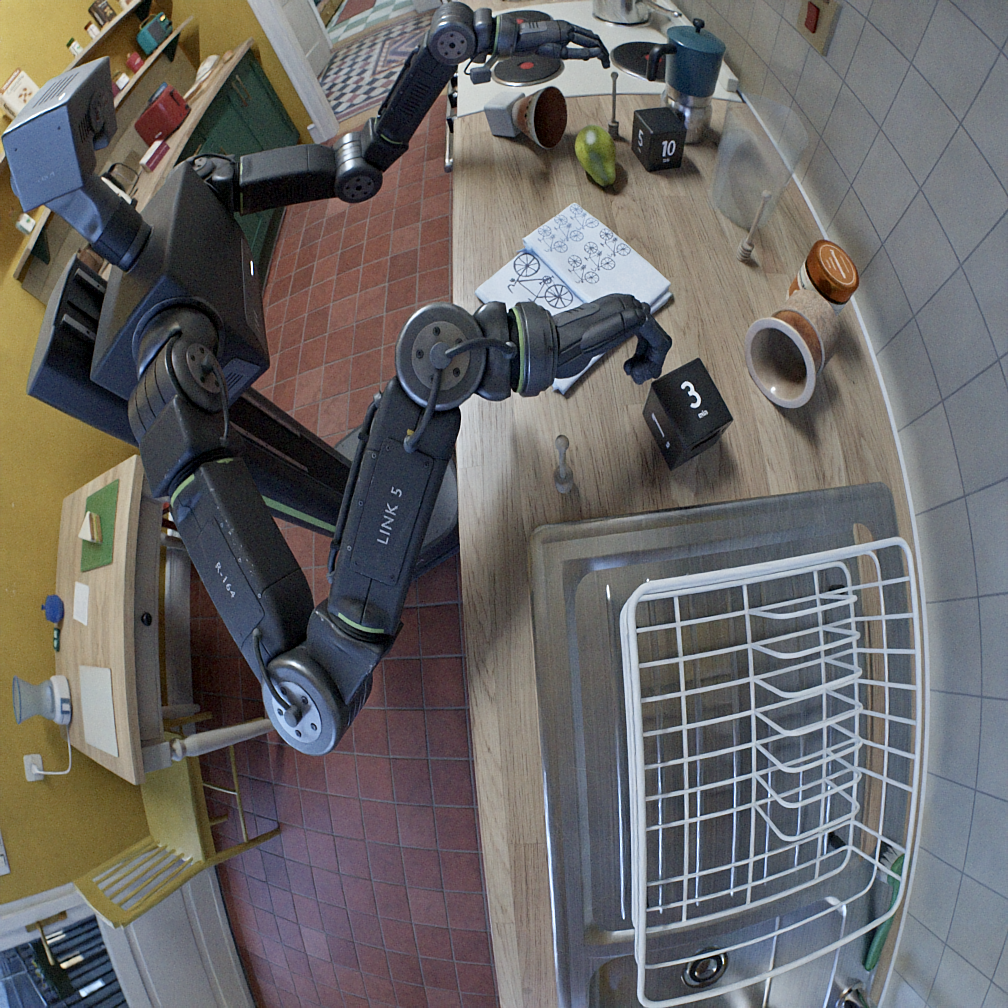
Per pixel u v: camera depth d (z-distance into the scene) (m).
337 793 1.313
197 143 1.040
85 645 0.727
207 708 1.453
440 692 1.321
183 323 0.296
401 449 0.279
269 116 1.501
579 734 0.391
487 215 0.508
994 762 0.184
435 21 0.317
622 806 0.372
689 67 0.365
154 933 0.838
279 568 0.337
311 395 1.590
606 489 0.424
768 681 0.369
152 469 0.280
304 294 1.709
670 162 0.470
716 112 0.496
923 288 0.267
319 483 0.876
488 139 0.541
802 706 0.357
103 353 0.266
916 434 0.333
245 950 1.240
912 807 0.212
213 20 0.905
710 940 0.456
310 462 0.869
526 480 0.438
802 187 0.443
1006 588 0.197
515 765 0.394
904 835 0.293
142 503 0.825
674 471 0.416
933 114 0.148
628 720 0.364
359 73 2.141
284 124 1.658
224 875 1.318
